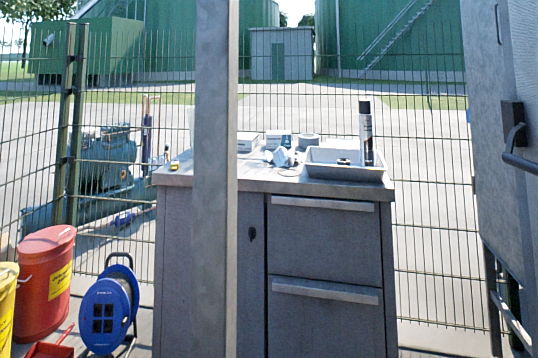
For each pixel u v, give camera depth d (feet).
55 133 21.480
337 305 3.870
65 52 7.600
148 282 6.664
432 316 6.065
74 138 7.488
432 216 9.844
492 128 4.793
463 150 16.661
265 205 4.252
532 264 3.555
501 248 4.633
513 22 3.814
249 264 4.129
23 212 7.961
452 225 9.309
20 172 14.083
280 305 3.996
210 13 1.614
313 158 4.861
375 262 3.846
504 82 4.442
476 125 5.298
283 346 3.932
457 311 6.177
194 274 1.470
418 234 8.858
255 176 4.239
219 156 1.515
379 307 3.779
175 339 4.197
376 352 3.729
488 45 4.845
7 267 5.303
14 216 10.120
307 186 3.999
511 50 3.847
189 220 4.354
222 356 1.403
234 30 1.686
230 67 1.595
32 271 5.709
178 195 4.427
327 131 21.234
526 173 3.630
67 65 7.574
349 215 3.966
